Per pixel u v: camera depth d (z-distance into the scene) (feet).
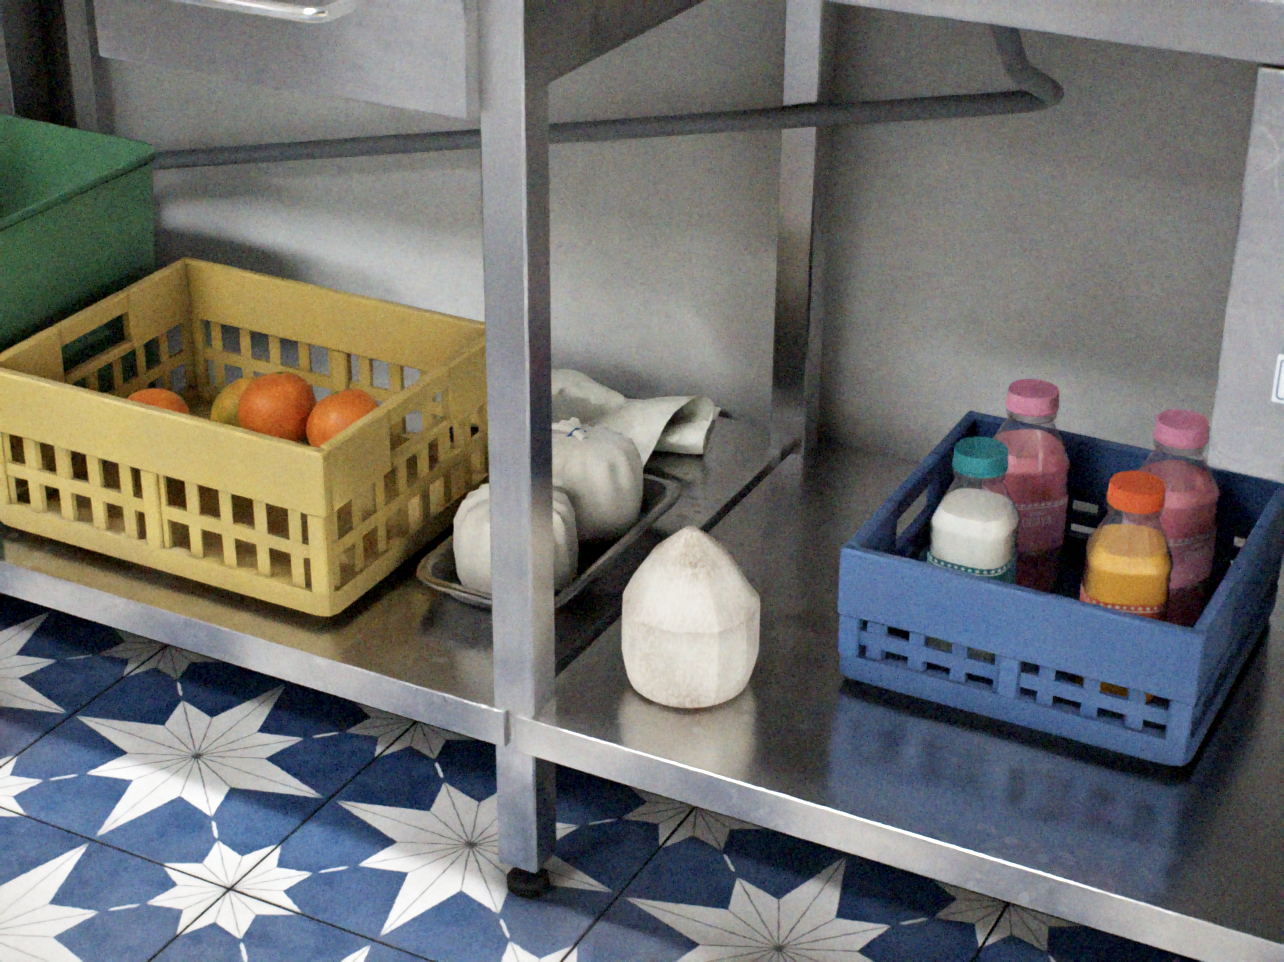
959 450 6.077
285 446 6.332
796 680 6.303
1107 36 4.549
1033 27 4.613
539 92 5.421
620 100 7.598
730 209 7.567
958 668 6.087
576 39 5.756
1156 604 5.960
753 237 7.569
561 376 7.795
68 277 7.255
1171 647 5.745
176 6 5.656
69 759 7.038
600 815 6.793
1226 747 6.021
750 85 7.348
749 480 7.385
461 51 5.315
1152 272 6.960
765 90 7.330
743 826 6.748
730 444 7.617
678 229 7.694
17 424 6.804
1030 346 7.253
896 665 6.177
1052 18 4.587
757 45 7.279
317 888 6.470
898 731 6.079
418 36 5.354
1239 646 6.277
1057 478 6.463
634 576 6.174
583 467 6.836
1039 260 7.119
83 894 6.438
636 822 6.763
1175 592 6.359
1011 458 6.436
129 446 6.618
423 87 5.406
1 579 6.904
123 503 6.744
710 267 7.695
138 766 7.006
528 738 6.146
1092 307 7.099
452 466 6.982
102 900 6.414
